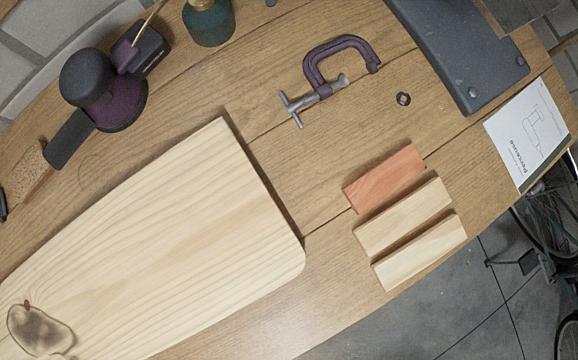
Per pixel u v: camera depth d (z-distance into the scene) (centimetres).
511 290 140.8
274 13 55.0
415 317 140.2
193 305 49.4
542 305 140.6
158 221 49.8
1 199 51.9
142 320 49.2
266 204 50.1
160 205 49.9
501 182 54.2
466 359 139.4
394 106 54.5
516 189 54.2
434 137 54.4
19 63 43.3
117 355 48.8
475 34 52.0
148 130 54.1
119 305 49.2
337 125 54.3
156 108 54.2
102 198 49.9
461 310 140.4
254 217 50.0
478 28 52.1
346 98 54.5
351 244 53.6
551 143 54.4
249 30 54.9
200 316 49.3
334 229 53.7
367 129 54.3
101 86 41.9
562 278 110.2
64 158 48.8
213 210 50.0
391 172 51.9
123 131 54.1
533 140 54.4
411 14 52.0
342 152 54.2
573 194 122.1
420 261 51.4
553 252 110.8
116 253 49.5
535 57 55.4
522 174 54.1
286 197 53.8
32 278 49.1
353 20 55.1
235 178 50.2
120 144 54.0
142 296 49.3
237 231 49.9
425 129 54.4
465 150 54.4
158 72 54.5
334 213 53.8
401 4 52.1
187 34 54.8
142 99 53.0
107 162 53.8
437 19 52.0
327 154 54.1
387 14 55.2
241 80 54.5
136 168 53.8
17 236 53.1
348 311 53.2
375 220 51.6
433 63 53.2
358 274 53.4
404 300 140.5
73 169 53.7
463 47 51.9
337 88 53.3
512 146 54.3
